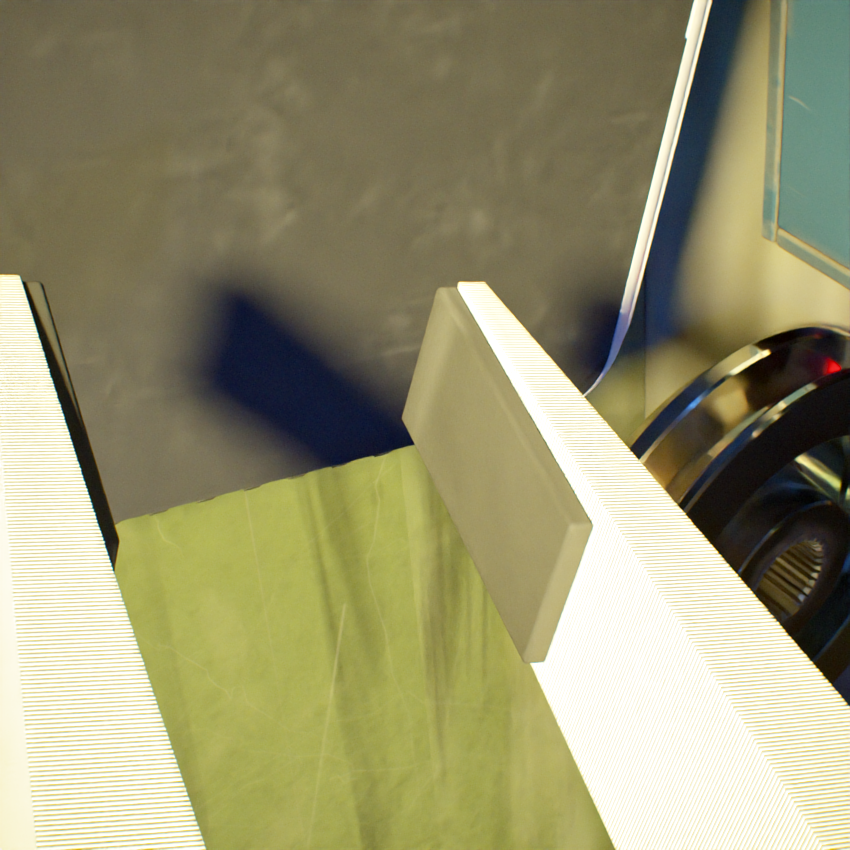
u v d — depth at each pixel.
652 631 0.141
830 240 0.341
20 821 0.115
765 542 0.354
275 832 0.356
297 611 0.328
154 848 0.109
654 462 0.341
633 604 0.143
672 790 0.138
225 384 0.223
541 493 0.153
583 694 0.151
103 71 0.191
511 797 0.401
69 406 0.146
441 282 0.237
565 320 0.255
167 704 0.319
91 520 0.133
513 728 0.388
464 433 0.166
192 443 0.224
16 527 0.131
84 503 0.134
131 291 0.207
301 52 0.205
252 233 0.214
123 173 0.199
